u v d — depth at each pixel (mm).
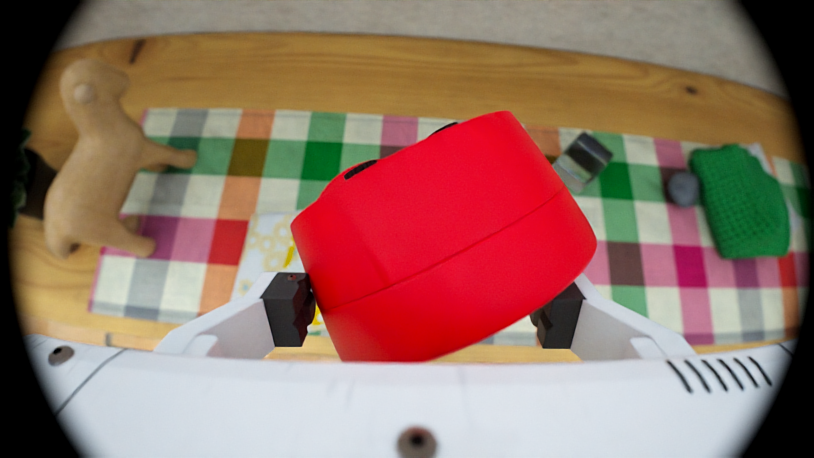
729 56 485
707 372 55
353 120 471
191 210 426
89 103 280
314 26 512
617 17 458
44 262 398
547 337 98
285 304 95
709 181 427
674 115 498
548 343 99
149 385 55
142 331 382
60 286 391
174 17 486
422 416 51
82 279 395
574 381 56
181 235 416
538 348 393
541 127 479
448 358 387
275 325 99
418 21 498
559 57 520
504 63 511
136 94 477
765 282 424
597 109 493
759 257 434
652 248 432
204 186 436
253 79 488
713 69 521
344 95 484
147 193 431
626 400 51
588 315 91
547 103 492
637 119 492
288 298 95
